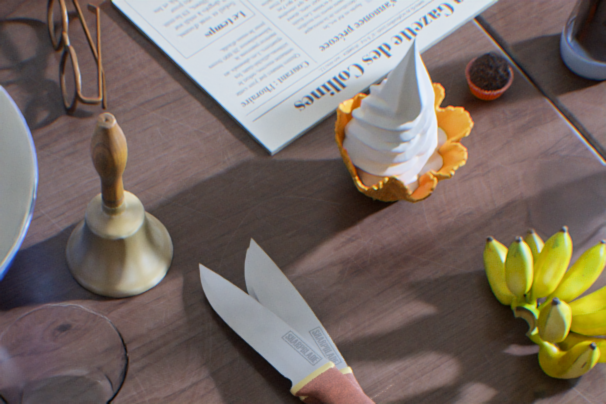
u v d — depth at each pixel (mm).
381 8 1217
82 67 1189
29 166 1029
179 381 1053
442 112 1099
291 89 1175
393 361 1064
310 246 1110
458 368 1062
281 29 1205
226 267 1100
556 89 1186
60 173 1138
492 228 1120
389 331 1076
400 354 1066
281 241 1112
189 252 1105
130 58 1194
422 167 1087
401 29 1207
